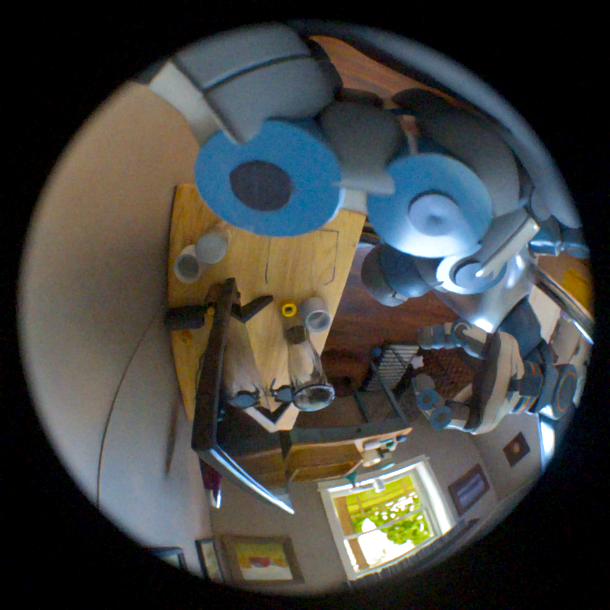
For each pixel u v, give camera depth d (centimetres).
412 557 37.8
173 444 46.0
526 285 29.7
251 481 19.4
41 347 5.3
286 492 42.4
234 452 17.8
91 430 11.1
